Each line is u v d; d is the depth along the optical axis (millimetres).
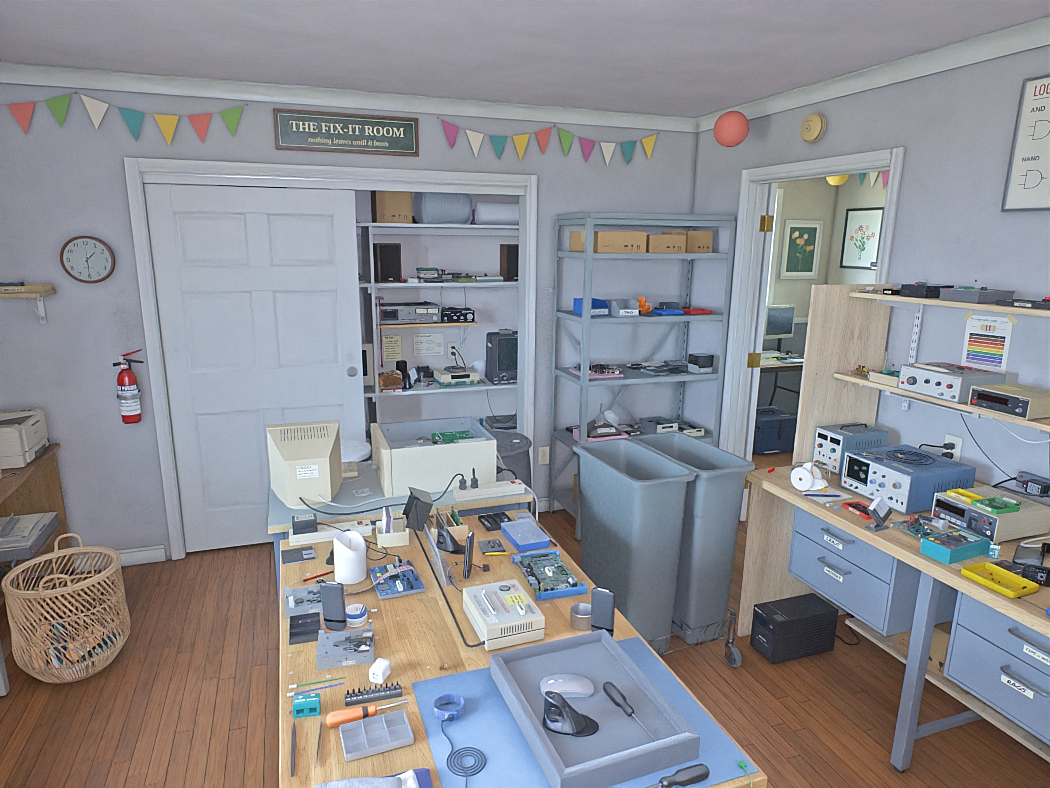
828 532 2392
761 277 3861
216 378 3537
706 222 3727
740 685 2655
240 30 2412
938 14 2165
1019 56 2317
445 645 1614
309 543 2143
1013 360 2405
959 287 2366
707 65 2825
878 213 5522
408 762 1253
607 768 1186
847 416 2907
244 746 2310
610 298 4162
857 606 2334
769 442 5508
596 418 3945
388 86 3281
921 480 2344
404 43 2552
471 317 4381
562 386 4188
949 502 2269
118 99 3105
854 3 2074
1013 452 2427
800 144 3309
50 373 3260
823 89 3121
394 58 2767
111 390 3364
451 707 1398
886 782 2185
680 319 3811
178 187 3286
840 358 2821
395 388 4200
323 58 2779
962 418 2577
